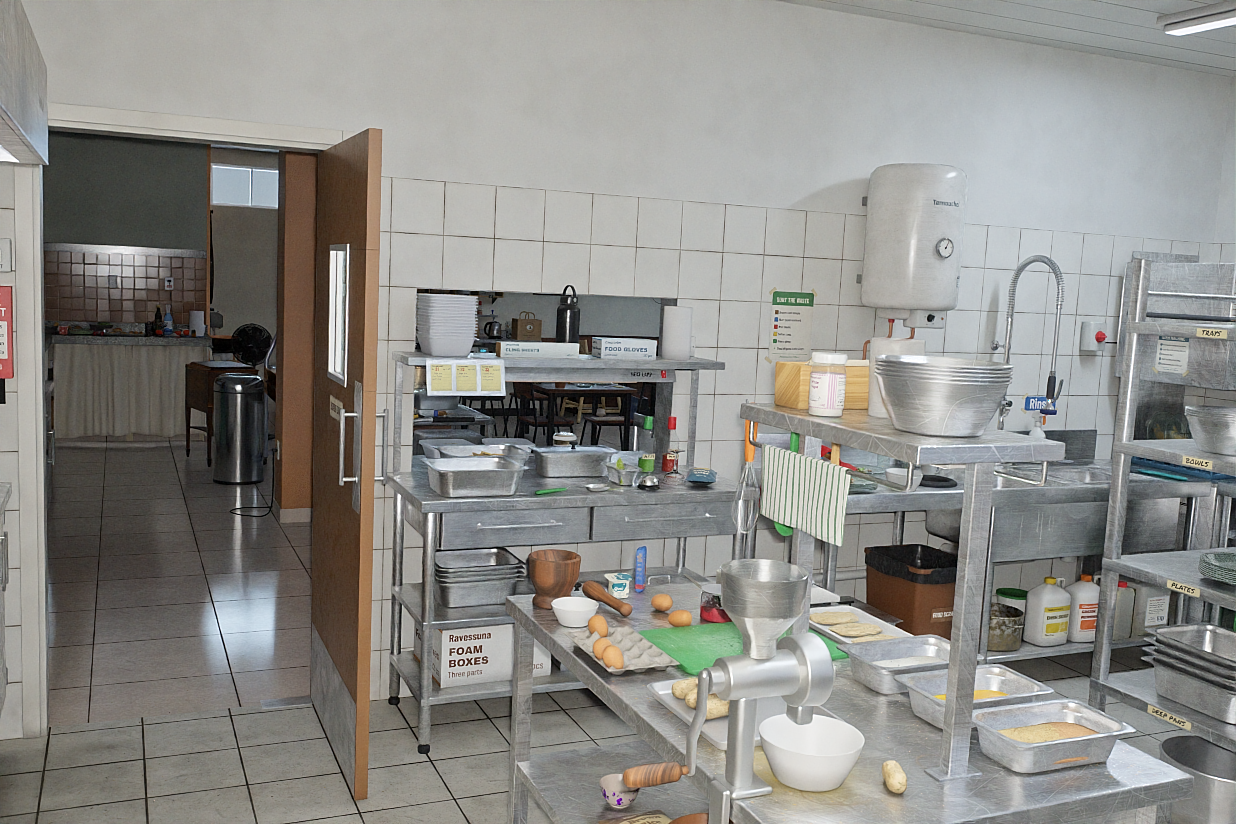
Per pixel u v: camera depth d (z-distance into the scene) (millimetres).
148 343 10029
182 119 3840
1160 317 5318
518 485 4151
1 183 3663
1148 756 1999
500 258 4366
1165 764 1968
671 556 4841
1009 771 1907
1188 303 5252
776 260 4860
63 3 3667
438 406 6346
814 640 1791
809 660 1759
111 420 10060
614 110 4475
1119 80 5499
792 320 4929
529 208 4387
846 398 2199
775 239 4844
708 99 4632
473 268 4329
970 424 1842
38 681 3888
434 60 4167
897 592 4722
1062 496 4758
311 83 4005
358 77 4067
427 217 4232
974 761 1941
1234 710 3059
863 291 4859
